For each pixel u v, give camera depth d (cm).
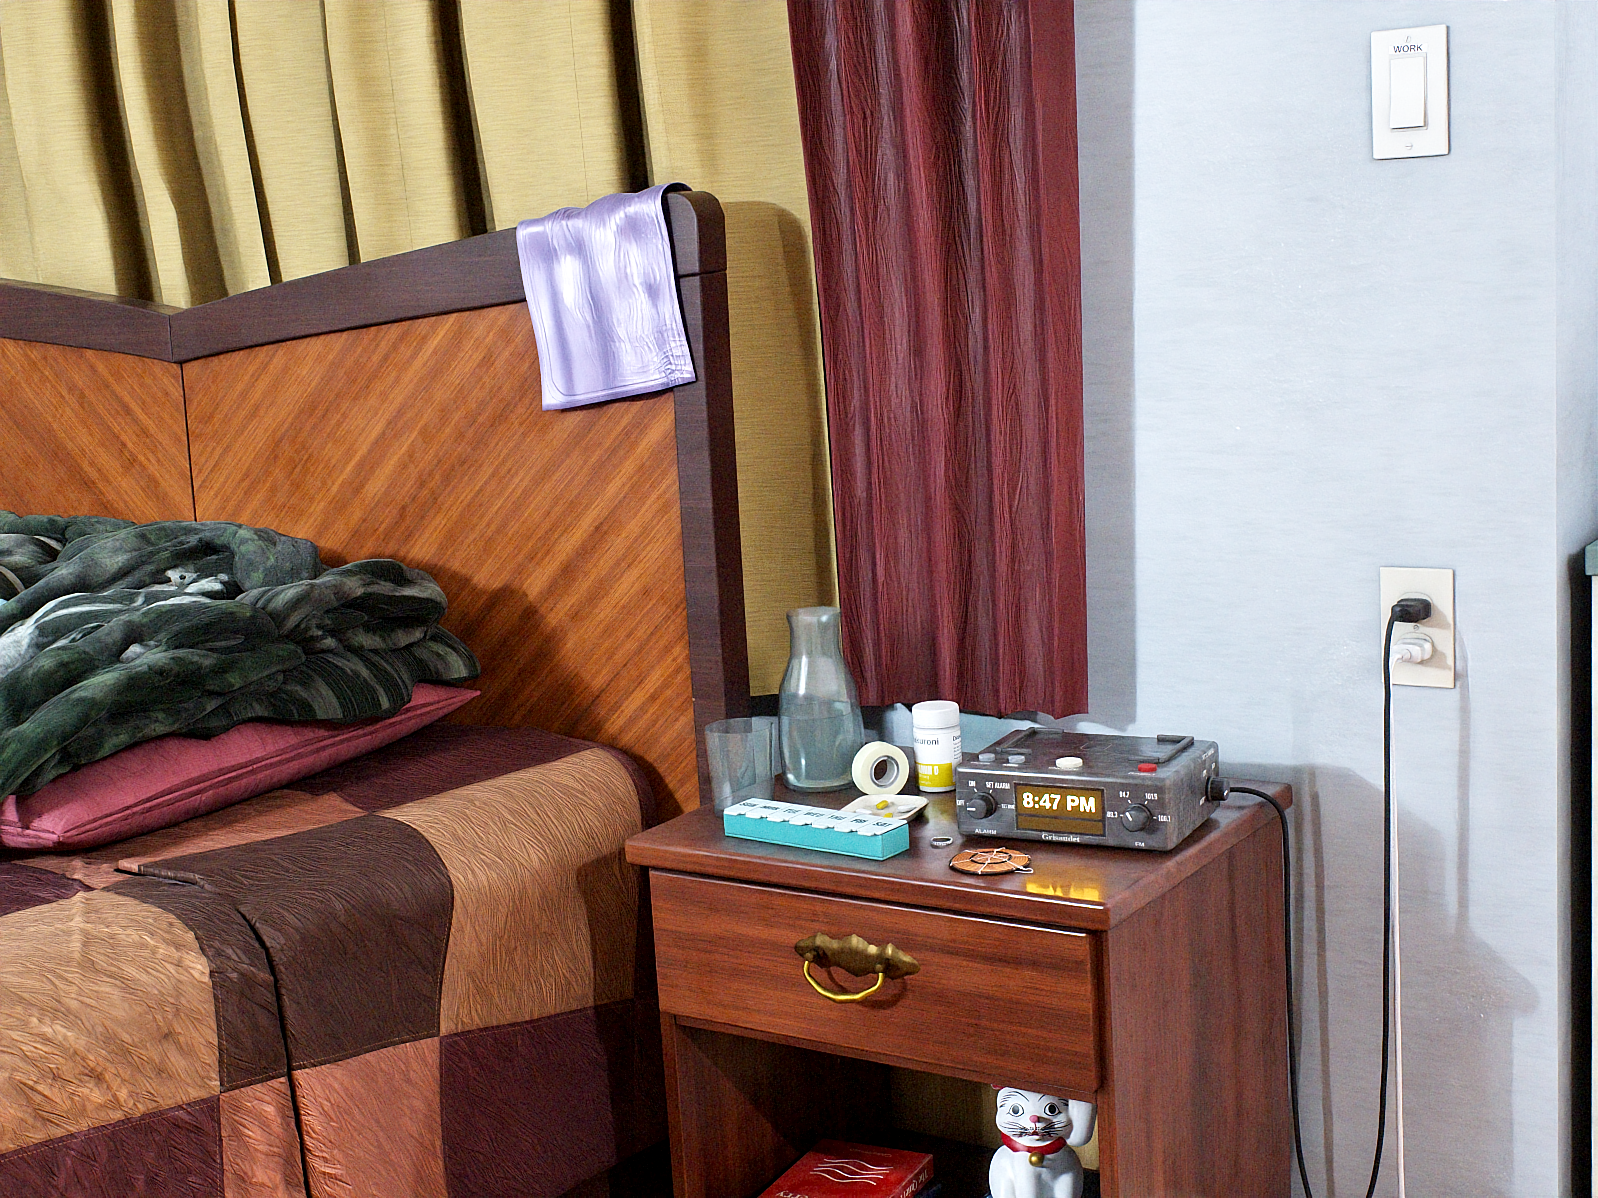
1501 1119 213.6
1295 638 216.7
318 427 259.3
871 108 223.5
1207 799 203.5
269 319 259.5
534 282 235.4
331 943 196.4
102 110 282.2
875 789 220.2
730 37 231.4
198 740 212.6
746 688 233.8
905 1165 228.1
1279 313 211.7
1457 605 207.0
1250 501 216.8
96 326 277.1
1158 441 221.2
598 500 237.1
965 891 191.0
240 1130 186.1
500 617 247.9
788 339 236.5
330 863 202.7
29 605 220.2
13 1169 168.0
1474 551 205.2
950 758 221.3
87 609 212.6
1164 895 195.6
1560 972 208.9
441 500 250.0
